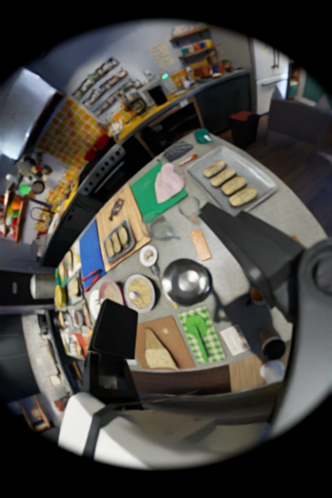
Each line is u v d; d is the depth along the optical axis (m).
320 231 0.203
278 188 0.303
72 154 1.373
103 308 0.071
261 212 0.332
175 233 0.489
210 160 0.465
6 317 0.968
